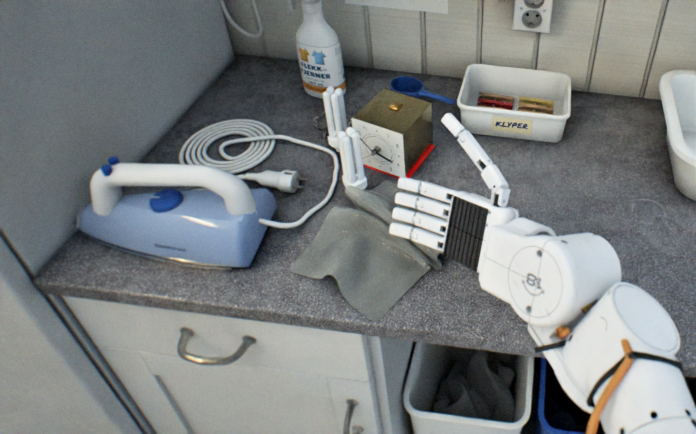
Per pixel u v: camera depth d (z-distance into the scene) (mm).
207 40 1131
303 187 916
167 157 977
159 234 783
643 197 973
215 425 1062
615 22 1115
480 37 1170
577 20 1120
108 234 806
